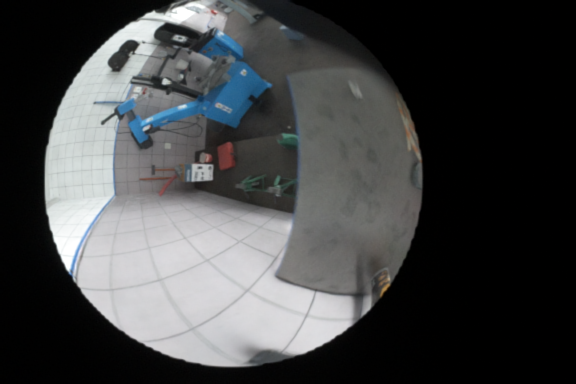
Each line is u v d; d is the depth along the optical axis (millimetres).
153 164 1391
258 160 1047
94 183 691
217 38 738
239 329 87
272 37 723
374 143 89
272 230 597
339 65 351
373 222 91
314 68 593
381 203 81
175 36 554
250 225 674
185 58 1261
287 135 656
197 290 208
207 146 1983
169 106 1403
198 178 1390
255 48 1014
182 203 1057
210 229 609
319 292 144
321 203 188
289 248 236
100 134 676
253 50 1052
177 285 209
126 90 769
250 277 275
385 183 75
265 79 1062
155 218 647
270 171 968
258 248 440
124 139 994
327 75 122
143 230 468
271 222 705
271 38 744
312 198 203
